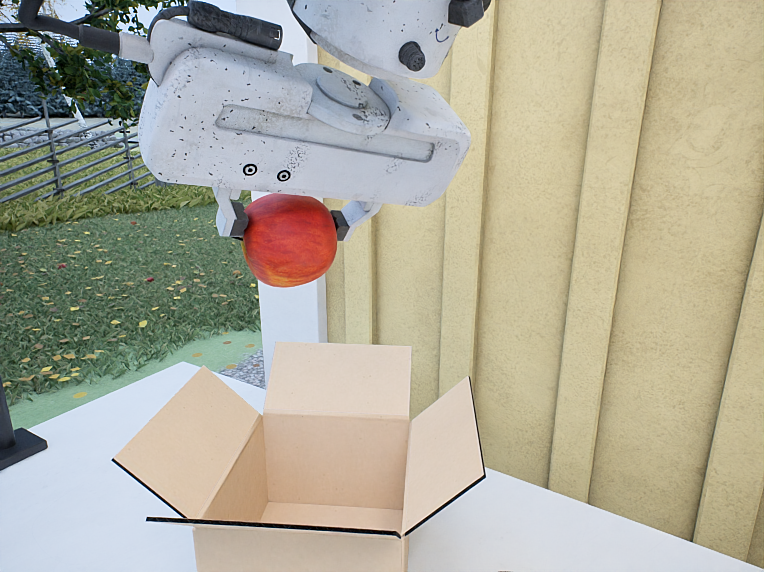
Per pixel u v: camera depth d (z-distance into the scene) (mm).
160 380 826
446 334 667
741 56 459
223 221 331
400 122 305
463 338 655
